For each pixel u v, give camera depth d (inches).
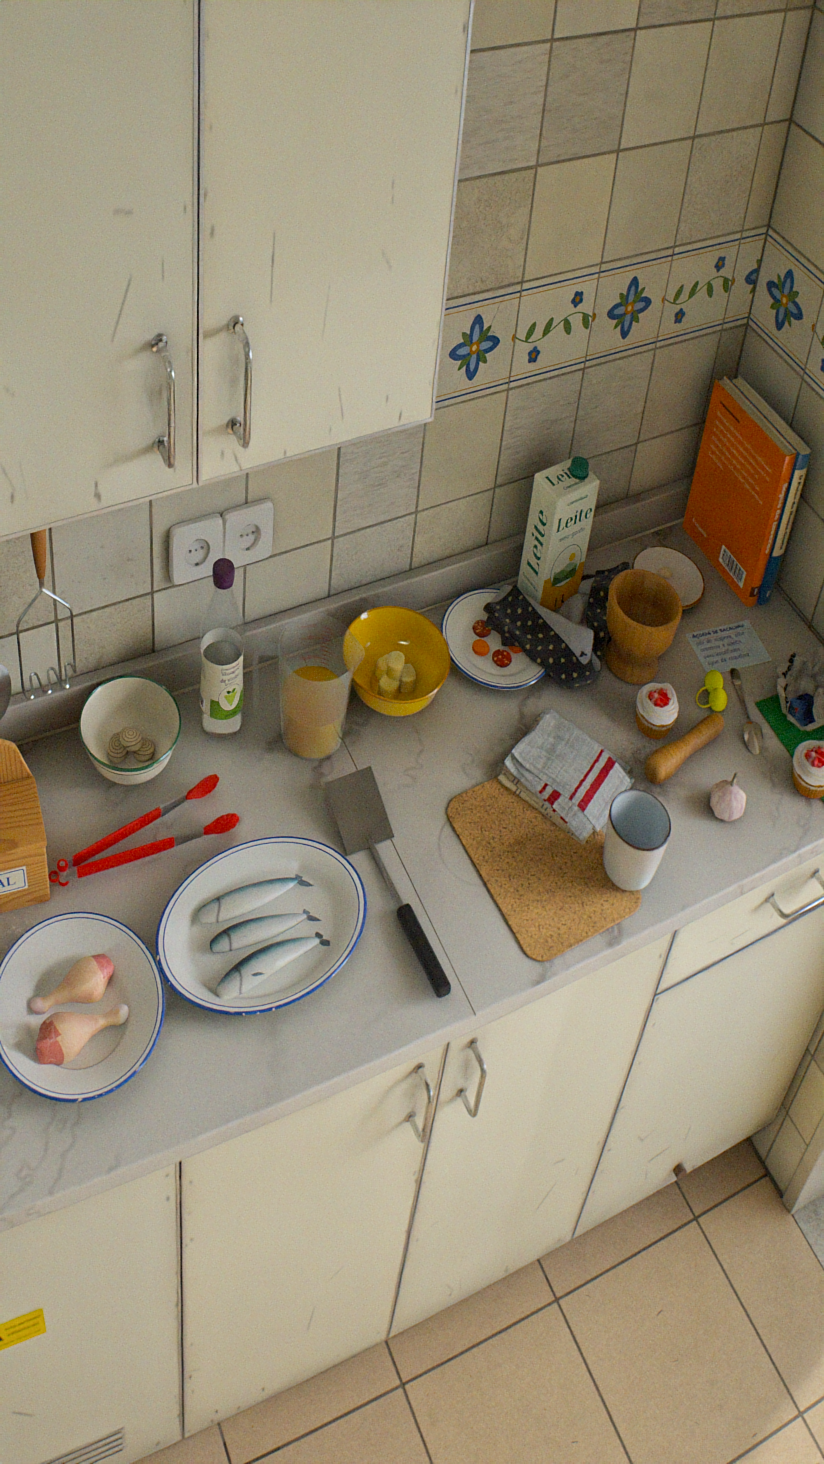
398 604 79.10
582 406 78.55
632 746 72.37
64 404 48.00
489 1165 71.77
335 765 71.56
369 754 72.11
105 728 72.31
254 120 45.44
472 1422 79.33
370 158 48.04
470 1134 68.65
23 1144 55.77
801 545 79.11
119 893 65.46
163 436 50.38
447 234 51.11
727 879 65.75
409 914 63.82
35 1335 61.26
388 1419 79.59
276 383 51.34
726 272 78.08
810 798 69.44
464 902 65.11
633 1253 87.01
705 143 72.33
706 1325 83.16
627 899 64.87
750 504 78.61
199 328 48.68
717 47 69.32
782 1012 79.21
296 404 52.23
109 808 69.31
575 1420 79.19
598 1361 81.81
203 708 72.28
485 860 66.78
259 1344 71.90
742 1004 75.65
